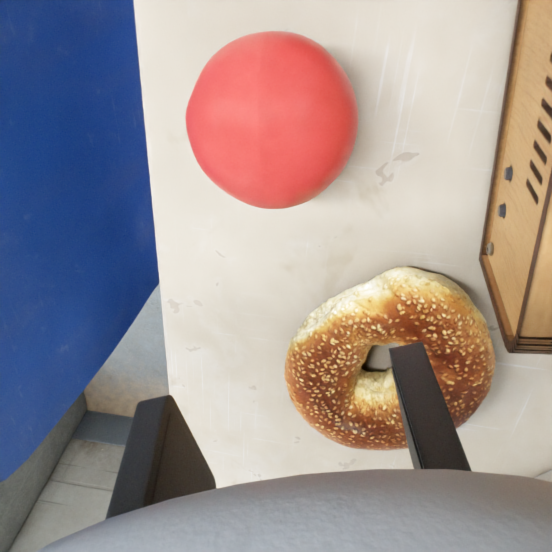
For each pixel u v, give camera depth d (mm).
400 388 59
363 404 261
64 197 362
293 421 313
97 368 425
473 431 295
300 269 251
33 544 1220
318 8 187
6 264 321
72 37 343
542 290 151
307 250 244
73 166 366
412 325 231
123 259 440
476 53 188
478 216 222
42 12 314
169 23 197
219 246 251
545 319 156
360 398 261
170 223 247
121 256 437
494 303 192
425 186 218
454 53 189
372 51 192
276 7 189
